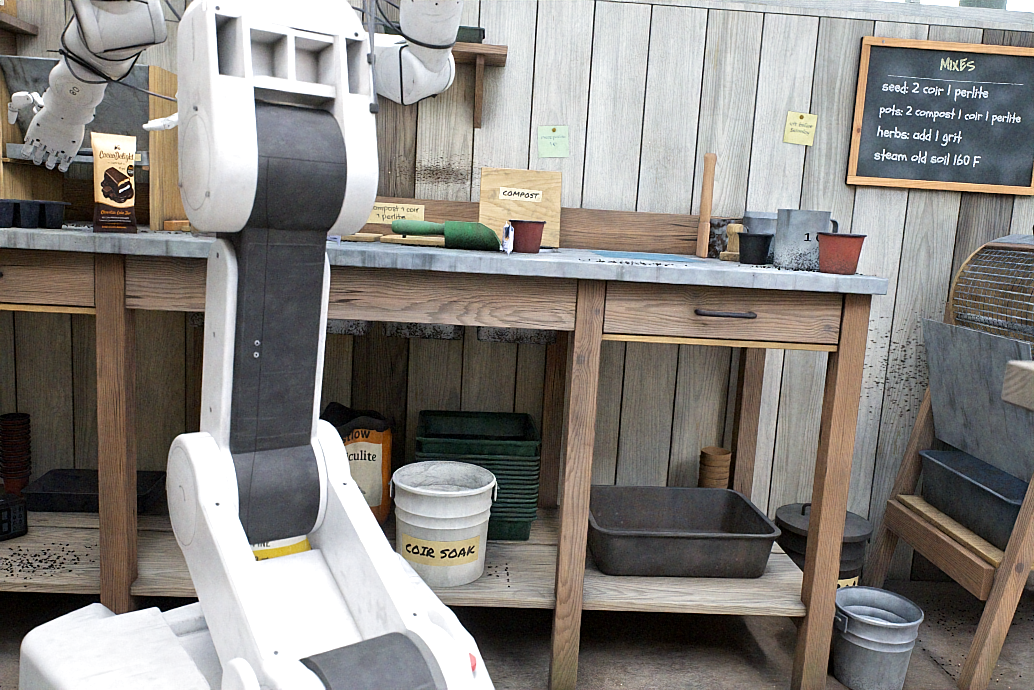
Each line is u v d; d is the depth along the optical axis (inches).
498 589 65.76
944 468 79.01
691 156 83.44
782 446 88.43
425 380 85.54
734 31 81.83
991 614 67.97
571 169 83.07
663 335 61.59
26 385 83.69
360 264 58.13
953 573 72.81
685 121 82.90
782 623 79.77
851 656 68.62
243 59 36.85
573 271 58.91
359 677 33.81
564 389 82.78
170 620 48.34
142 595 63.05
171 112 70.21
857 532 79.00
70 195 79.64
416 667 35.08
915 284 86.49
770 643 75.89
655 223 82.69
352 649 35.44
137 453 85.25
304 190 38.51
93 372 83.81
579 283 60.45
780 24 81.93
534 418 86.69
